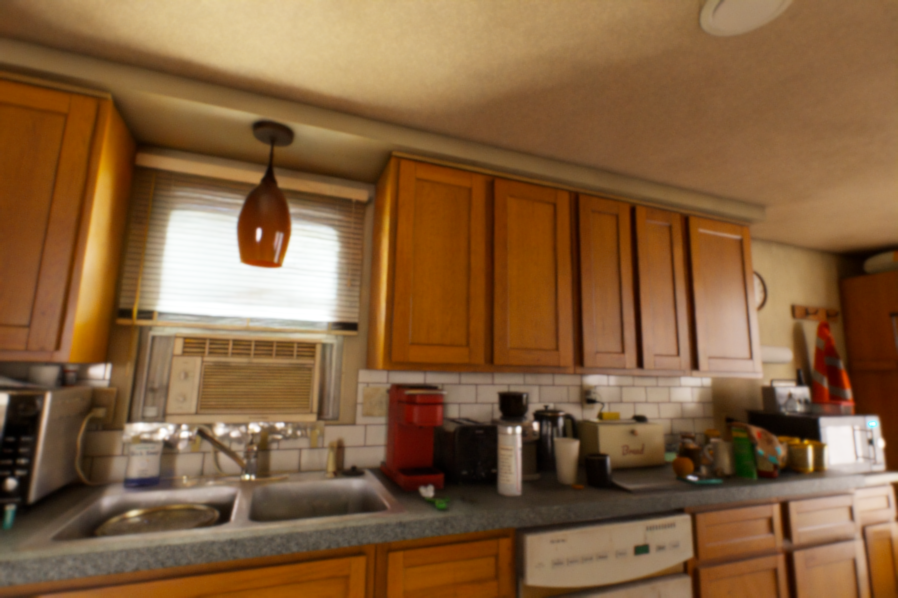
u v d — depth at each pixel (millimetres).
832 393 2626
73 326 1192
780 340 2679
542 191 1794
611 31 1114
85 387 1370
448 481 1514
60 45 1204
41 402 1117
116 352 1472
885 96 1344
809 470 1752
